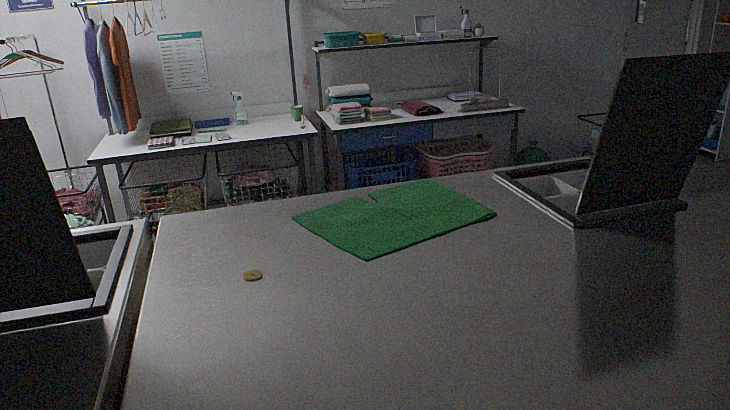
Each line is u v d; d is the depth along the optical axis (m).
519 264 0.700
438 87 4.456
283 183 3.926
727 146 5.190
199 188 3.861
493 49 4.491
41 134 3.784
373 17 4.127
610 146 0.732
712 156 5.297
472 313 0.602
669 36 5.291
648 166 0.779
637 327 0.560
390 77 4.341
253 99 4.112
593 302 0.609
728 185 4.628
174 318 0.620
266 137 3.547
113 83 3.344
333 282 0.681
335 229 0.822
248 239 0.811
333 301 0.640
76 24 3.591
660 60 0.664
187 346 0.569
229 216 0.898
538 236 0.773
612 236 0.761
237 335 0.584
